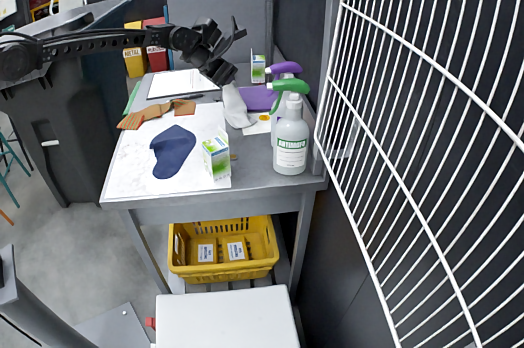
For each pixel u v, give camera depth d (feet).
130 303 4.079
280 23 3.578
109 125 4.886
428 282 1.121
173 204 2.327
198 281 3.738
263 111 3.164
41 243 4.772
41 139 4.388
